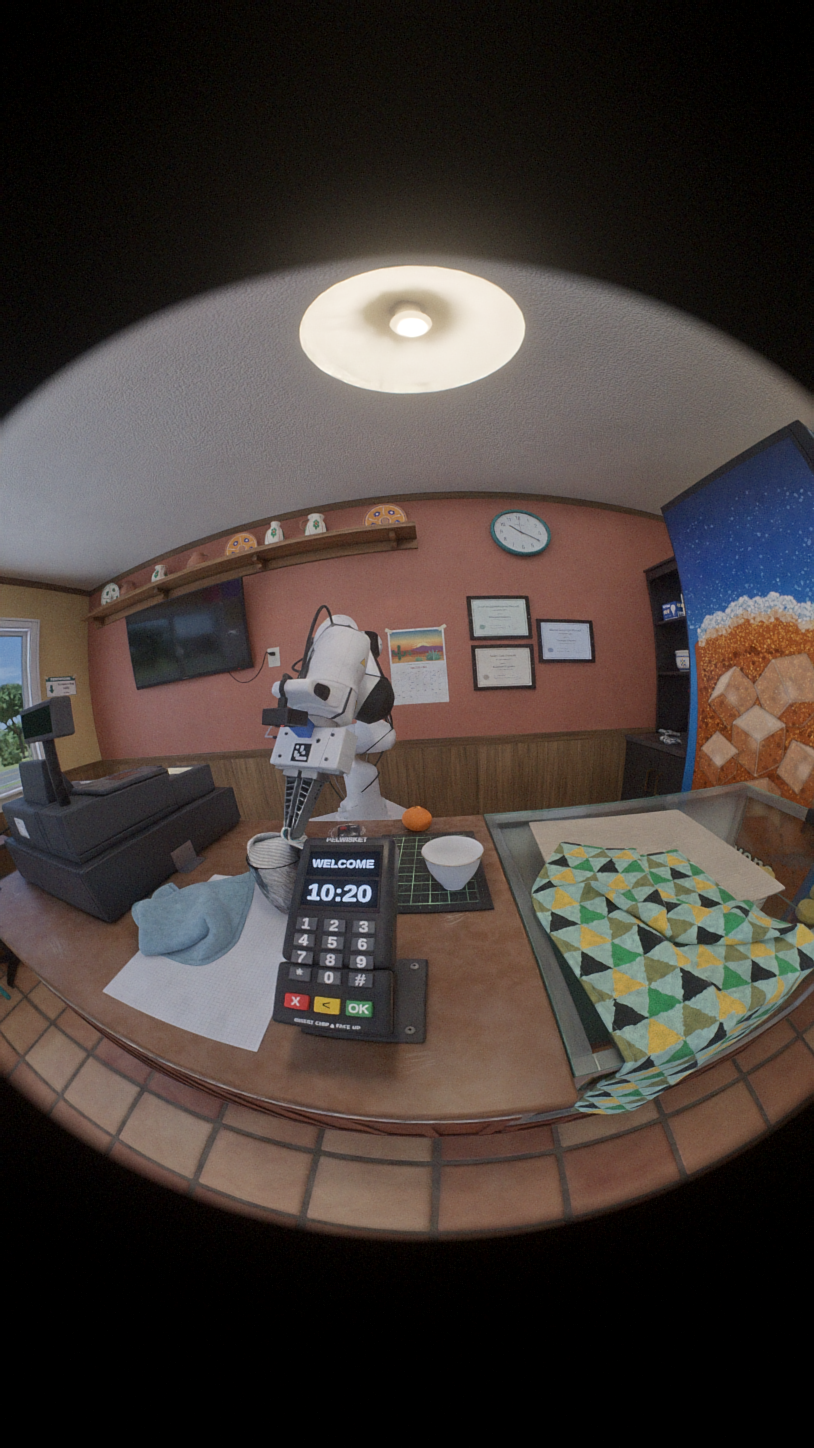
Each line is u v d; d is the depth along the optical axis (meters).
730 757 0.705
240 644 1.497
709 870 0.336
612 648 1.508
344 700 0.432
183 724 1.684
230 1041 0.155
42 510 0.429
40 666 1.151
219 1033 0.161
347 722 0.462
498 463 1.037
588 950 0.260
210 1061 0.125
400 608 1.506
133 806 0.396
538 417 0.659
